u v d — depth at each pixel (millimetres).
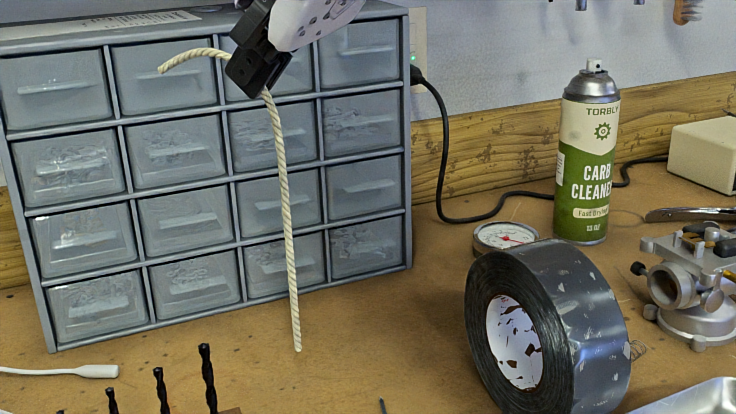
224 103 682
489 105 1024
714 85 1161
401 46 737
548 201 1008
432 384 635
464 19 960
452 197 1032
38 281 669
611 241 885
